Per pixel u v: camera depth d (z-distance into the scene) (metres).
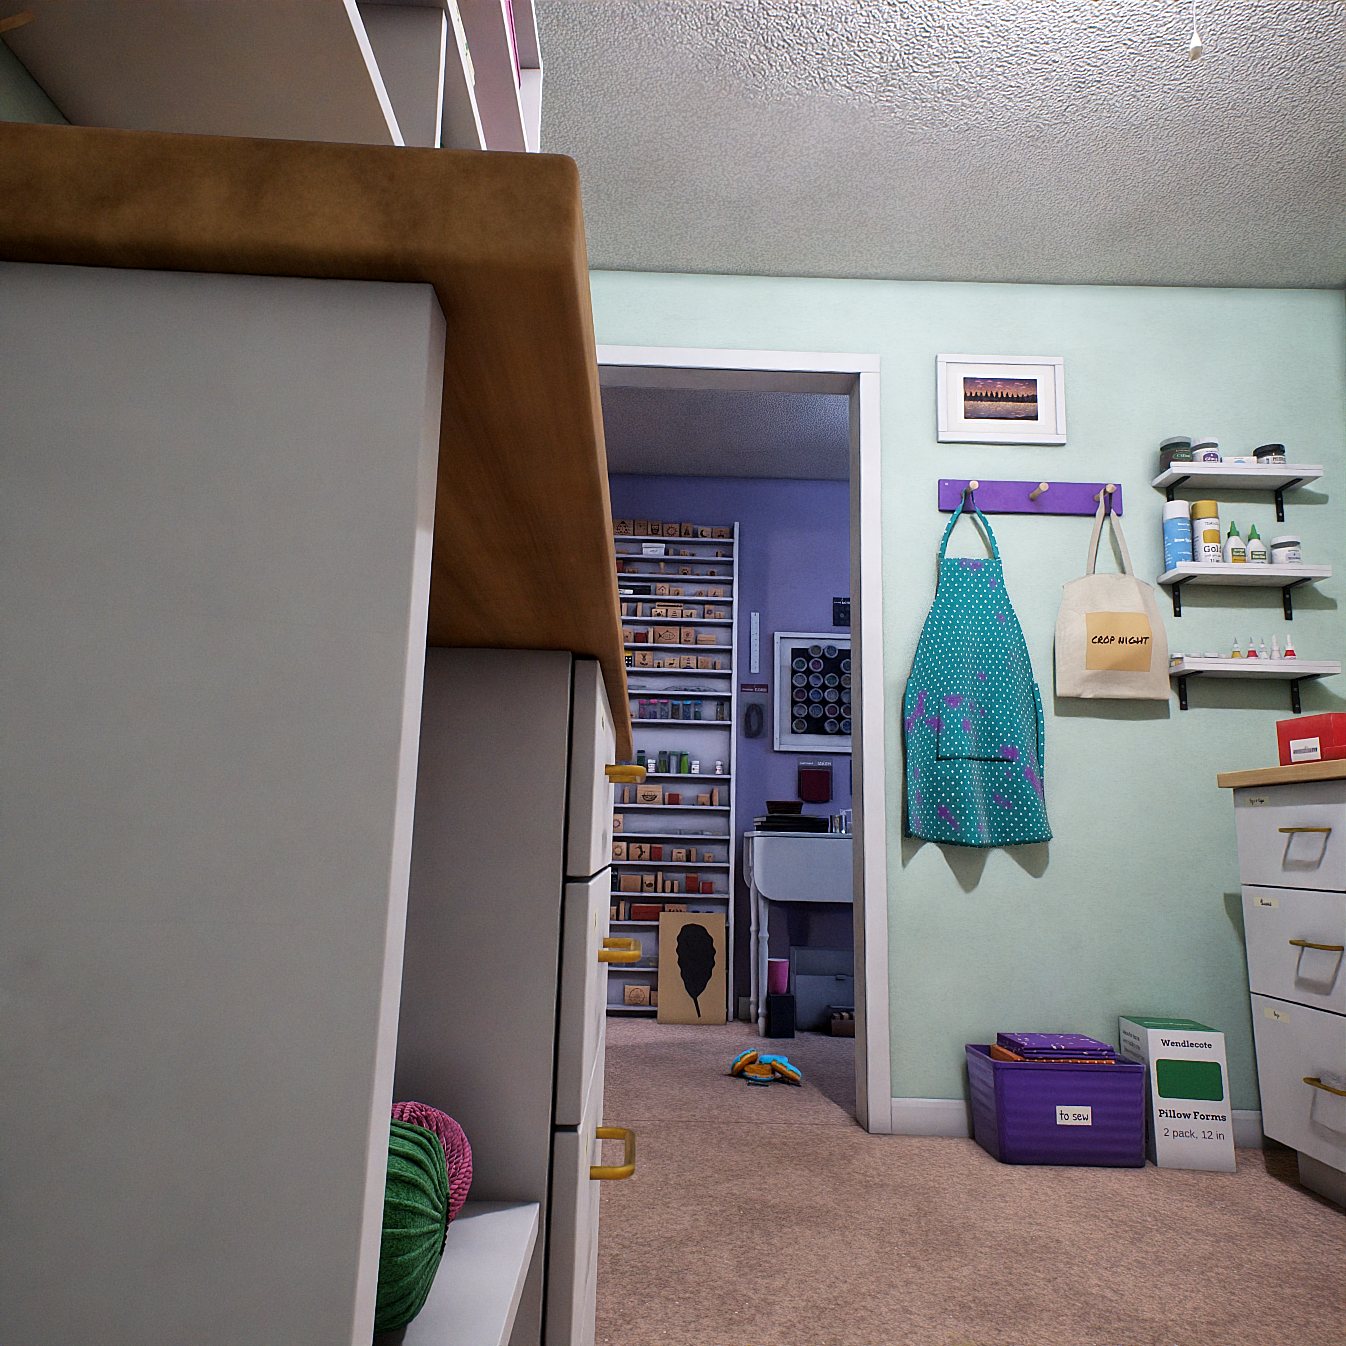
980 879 2.565
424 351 0.235
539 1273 0.622
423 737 0.678
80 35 0.741
